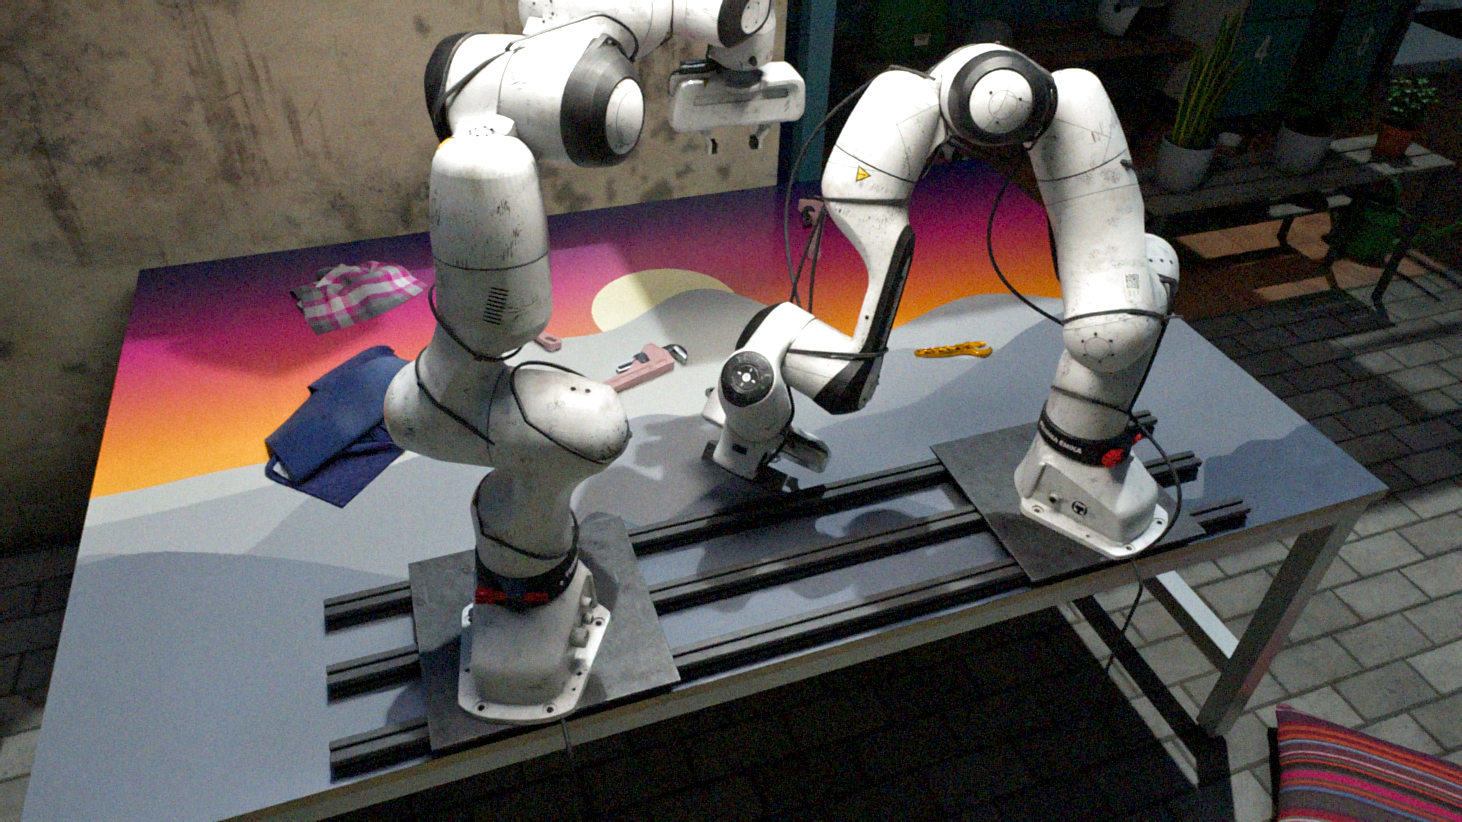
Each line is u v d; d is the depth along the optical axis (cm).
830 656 129.0
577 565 119.2
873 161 115.7
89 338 203.7
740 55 131.3
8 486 217.5
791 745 195.8
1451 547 245.5
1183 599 199.9
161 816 106.8
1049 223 125.9
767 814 184.3
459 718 113.4
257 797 108.9
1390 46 500.1
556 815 182.7
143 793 108.8
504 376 100.8
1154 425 165.8
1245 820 186.8
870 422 163.7
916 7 361.0
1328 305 333.1
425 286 190.9
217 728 115.3
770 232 213.1
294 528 140.5
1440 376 303.0
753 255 205.2
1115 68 449.8
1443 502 258.3
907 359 178.1
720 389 123.2
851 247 209.3
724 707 202.1
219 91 183.9
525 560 110.3
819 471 142.9
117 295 200.3
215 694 118.9
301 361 171.2
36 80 173.0
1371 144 315.9
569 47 89.6
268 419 158.9
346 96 192.1
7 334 197.6
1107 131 114.3
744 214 219.1
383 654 120.6
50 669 203.4
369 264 195.2
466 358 94.4
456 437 99.5
